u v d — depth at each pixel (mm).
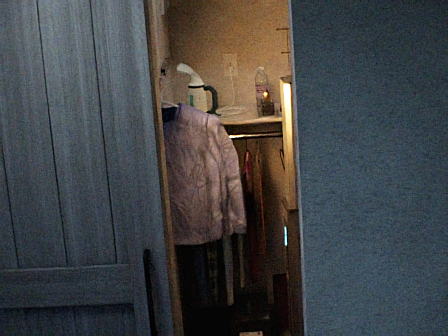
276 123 4895
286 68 4835
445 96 1492
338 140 1515
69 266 2821
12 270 2816
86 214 2775
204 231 4244
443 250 1563
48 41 2638
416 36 1467
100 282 2815
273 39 4796
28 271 2810
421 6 1454
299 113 1505
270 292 5171
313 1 1456
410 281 1579
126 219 2759
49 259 2816
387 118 1504
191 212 4196
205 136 4130
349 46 1474
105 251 2806
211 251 4549
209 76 4854
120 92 2657
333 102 1499
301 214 1569
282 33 4786
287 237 3899
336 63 1482
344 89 1493
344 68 1484
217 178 4149
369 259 1570
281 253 5108
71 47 2642
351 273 1577
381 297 1588
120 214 2773
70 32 2630
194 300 5192
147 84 2650
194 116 4093
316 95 1496
